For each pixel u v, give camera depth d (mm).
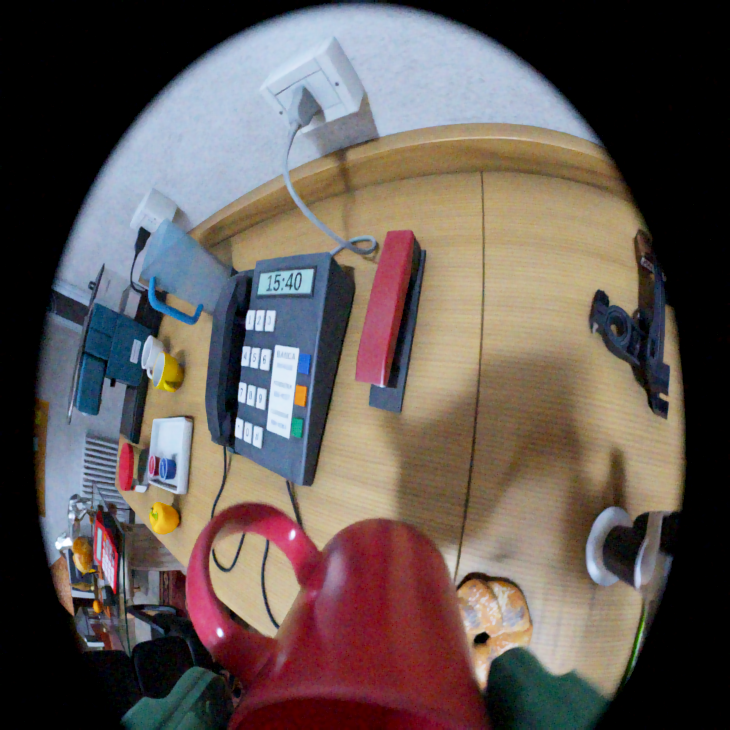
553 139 213
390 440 320
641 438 193
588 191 233
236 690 1483
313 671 56
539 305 261
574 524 222
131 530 1196
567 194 248
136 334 588
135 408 613
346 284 343
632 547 131
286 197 425
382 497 316
